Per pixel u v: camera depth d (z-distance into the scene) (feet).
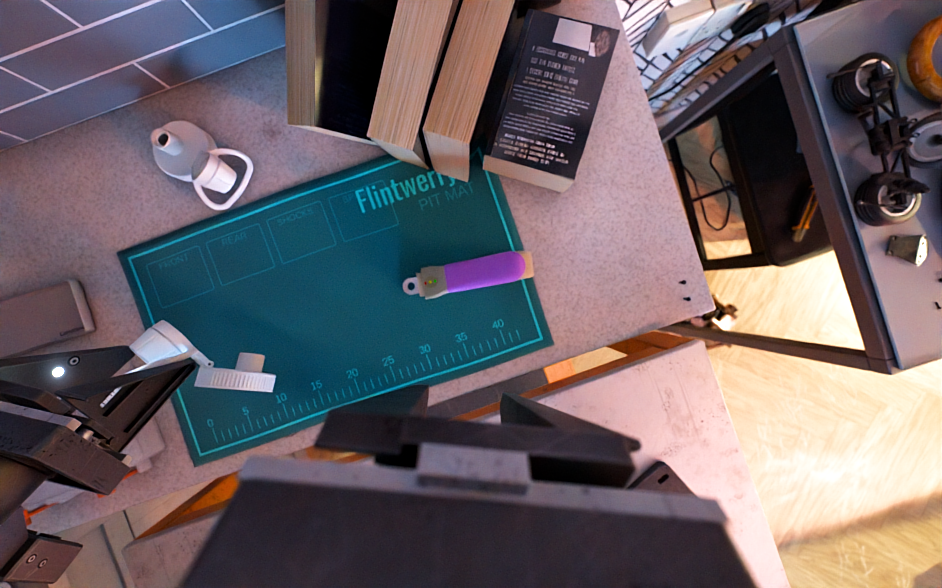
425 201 1.405
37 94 1.249
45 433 0.622
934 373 4.308
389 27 1.163
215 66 1.383
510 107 1.247
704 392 1.358
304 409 1.443
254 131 1.416
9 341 1.454
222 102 1.414
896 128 1.709
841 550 4.403
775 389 4.348
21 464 0.646
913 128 1.791
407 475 0.230
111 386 0.740
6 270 1.454
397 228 1.411
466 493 0.223
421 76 1.014
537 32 1.240
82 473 0.686
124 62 1.242
